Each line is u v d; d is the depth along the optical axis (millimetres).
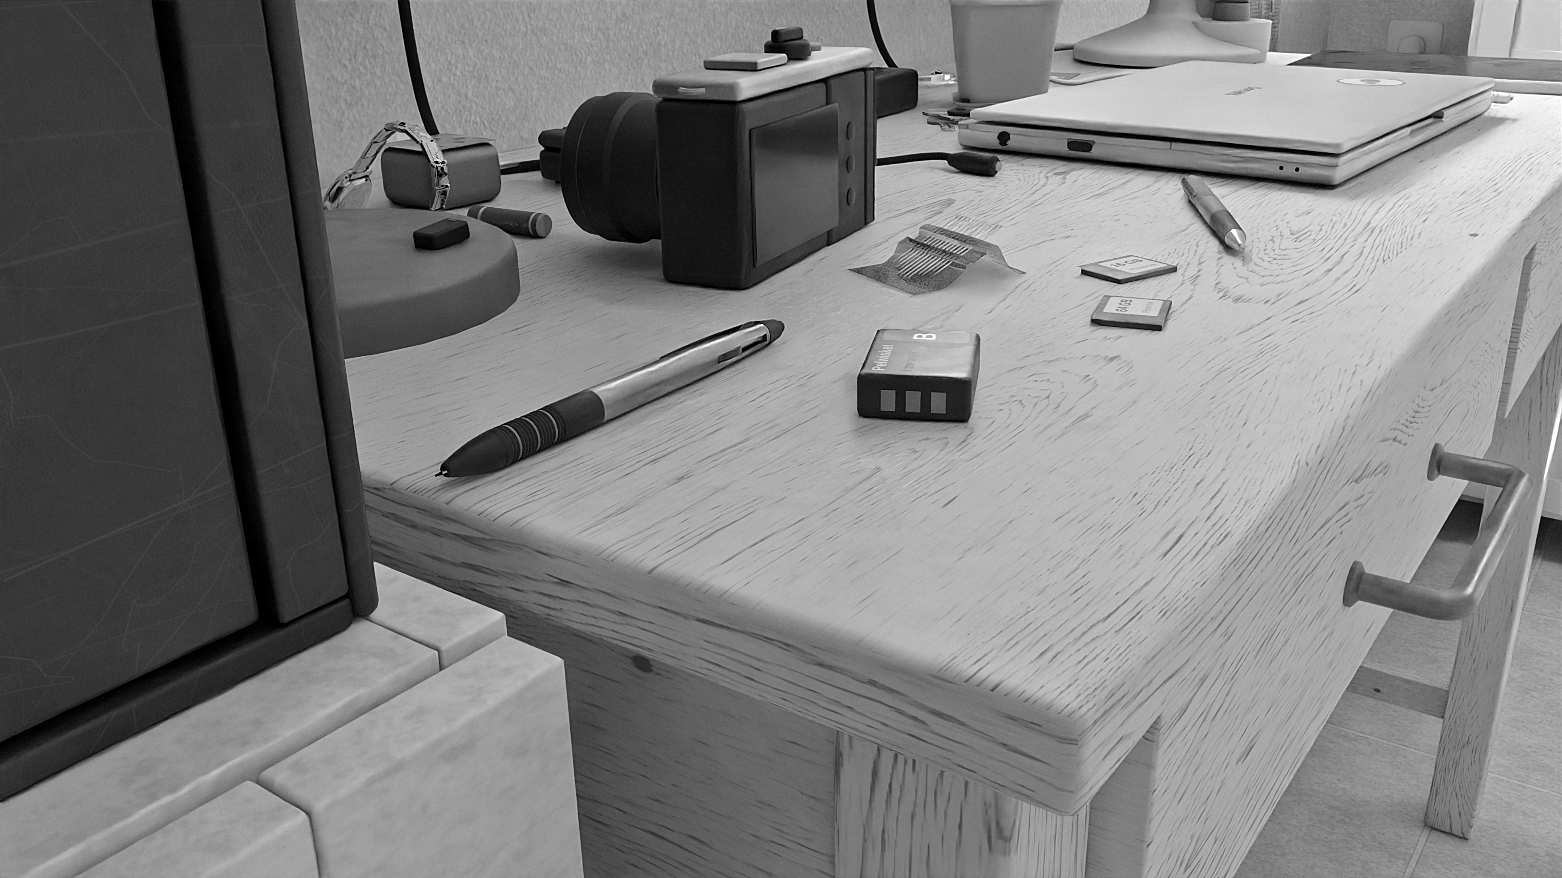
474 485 338
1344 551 432
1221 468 338
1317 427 363
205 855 210
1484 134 810
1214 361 417
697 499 327
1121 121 721
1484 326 596
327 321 250
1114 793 312
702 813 349
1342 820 1367
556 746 267
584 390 371
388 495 343
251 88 228
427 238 482
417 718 245
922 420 374
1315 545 394
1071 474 336
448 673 260
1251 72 920
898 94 923
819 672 270
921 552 298
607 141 528
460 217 535
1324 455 351
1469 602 431
